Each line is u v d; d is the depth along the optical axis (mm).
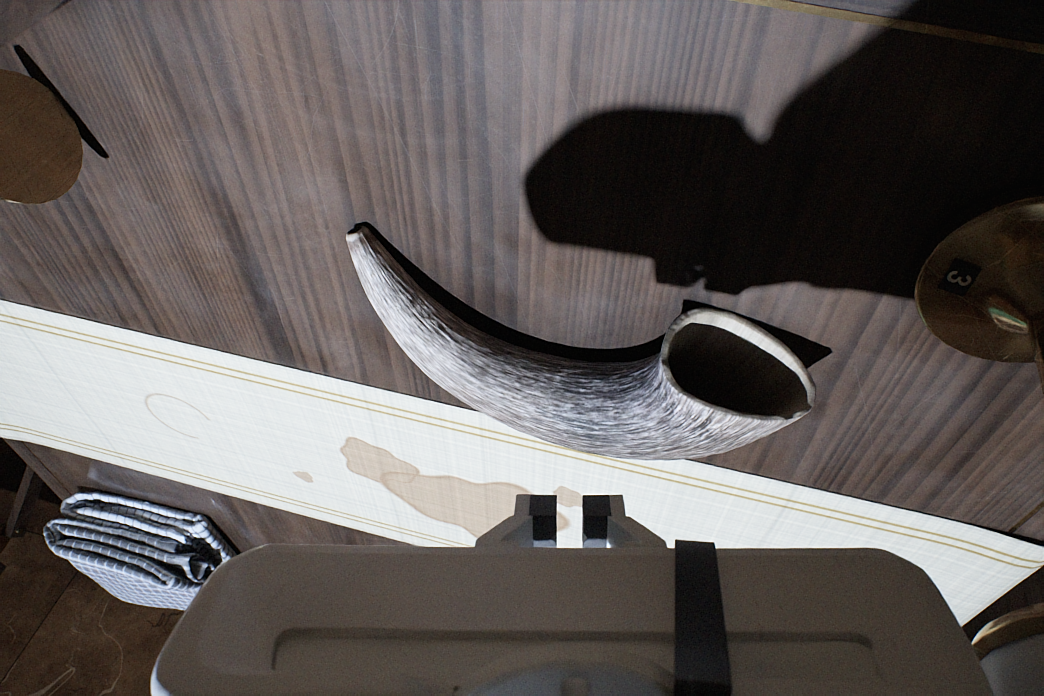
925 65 252
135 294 484
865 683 161
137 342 528
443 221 365
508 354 402
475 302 405
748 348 363
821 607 186
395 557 207
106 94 357
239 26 309
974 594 495
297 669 170
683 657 155
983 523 440
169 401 586
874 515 459
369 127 333
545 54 285
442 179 345
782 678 166
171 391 573
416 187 353
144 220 423
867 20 246
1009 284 287
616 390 377
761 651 175
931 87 257
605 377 387
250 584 194
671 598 190
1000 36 239
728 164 301
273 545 214
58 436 702
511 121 312
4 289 522
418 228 373
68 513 774
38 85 356
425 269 395
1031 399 355
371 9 288
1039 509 417
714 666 152
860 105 268
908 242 307
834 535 489
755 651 175
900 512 450
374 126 331
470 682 157
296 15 298
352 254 377
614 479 504
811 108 274
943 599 190
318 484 632
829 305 343
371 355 468
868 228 307
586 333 401
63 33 335
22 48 347
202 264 441
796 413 336
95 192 415
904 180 286
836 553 208
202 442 629
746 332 359
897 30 246
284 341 481
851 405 391
